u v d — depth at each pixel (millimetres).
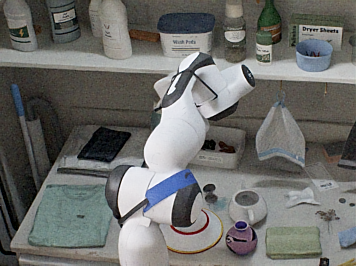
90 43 2506
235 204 2368
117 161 2655
